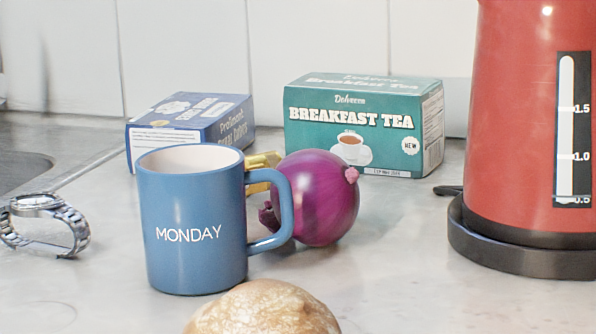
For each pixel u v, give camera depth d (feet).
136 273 3.190
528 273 3.034
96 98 4.645
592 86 2.942
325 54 4.256
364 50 4.200
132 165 3.963
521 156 3.021
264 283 2.535
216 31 4.384
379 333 2.785
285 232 3.082
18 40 4.698
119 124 4.556
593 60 2.931
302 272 3.140
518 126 3.014
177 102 4.153
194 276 3.006
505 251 3.052
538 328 2.774
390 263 3.169
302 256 3.243
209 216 2.969
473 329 2.783
